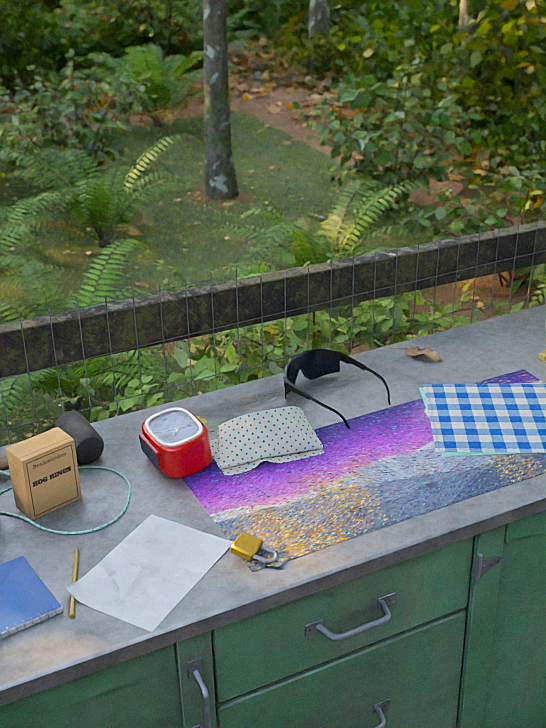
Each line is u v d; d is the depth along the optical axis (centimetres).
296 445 169.4
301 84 761.4
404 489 161.9
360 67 719.7
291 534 152.4
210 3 493.8
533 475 164.7
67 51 782.0
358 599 153.6
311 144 616.3
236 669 148.0
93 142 534.2
